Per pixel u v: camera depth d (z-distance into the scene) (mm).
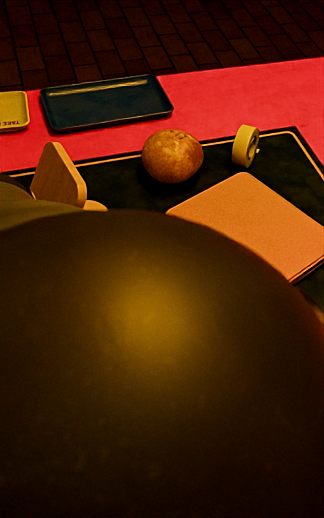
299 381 106
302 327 117
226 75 1062
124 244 108
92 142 885
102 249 106
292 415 101
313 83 1077
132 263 104
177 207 786
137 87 997
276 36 3170
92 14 3108
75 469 83
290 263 739
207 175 860
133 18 3129
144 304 98
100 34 2971
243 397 97
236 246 125
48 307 95
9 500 81
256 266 121
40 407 86
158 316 97
